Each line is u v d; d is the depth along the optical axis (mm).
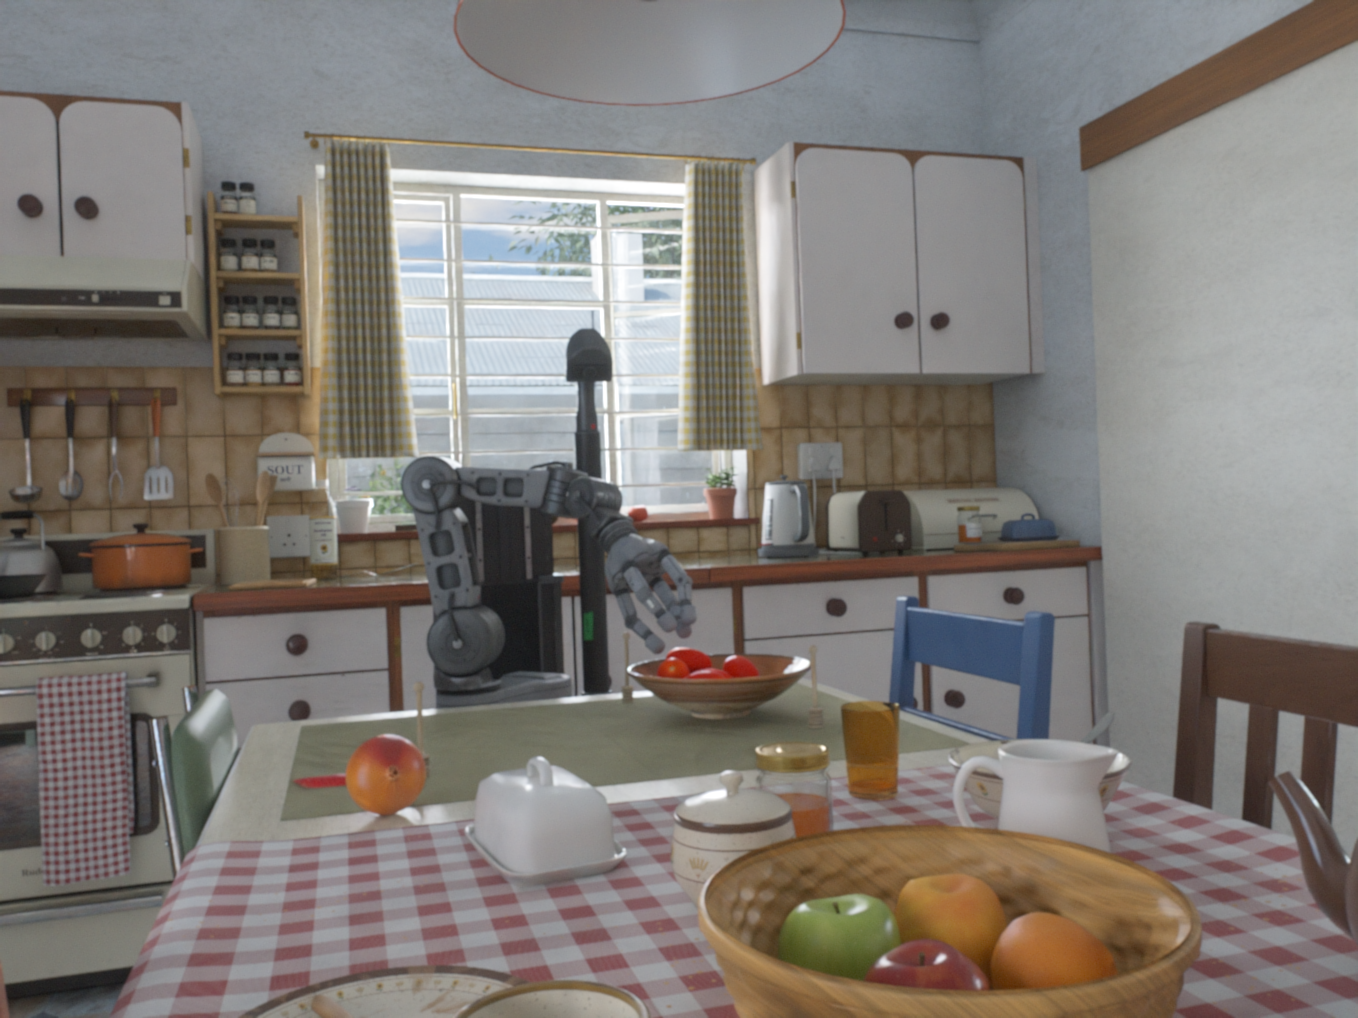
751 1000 558
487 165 3402
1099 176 3237
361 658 2720
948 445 3837
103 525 3075
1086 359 3401
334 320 3176
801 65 1197
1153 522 3071
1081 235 3403
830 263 3369
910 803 1096
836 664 3084
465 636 1815
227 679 2632
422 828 1070
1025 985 573
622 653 2909
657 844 991
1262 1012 629
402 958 753
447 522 1835
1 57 3026
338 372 3208
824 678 3073
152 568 2802
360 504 3276
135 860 2504
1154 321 3040
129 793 2472
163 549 2822
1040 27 3563
